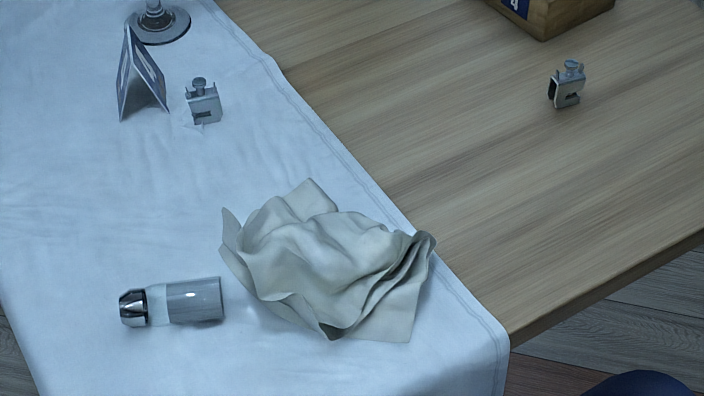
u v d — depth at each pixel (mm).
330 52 984
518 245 803
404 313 740
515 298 765
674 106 918
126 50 899
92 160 880
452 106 924
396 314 741
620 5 1031
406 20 1019
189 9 1038
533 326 756
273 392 708
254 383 714
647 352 1622
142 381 717
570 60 895
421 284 739
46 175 868
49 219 831
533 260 791
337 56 980
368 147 887
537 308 758
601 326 1660
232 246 770
